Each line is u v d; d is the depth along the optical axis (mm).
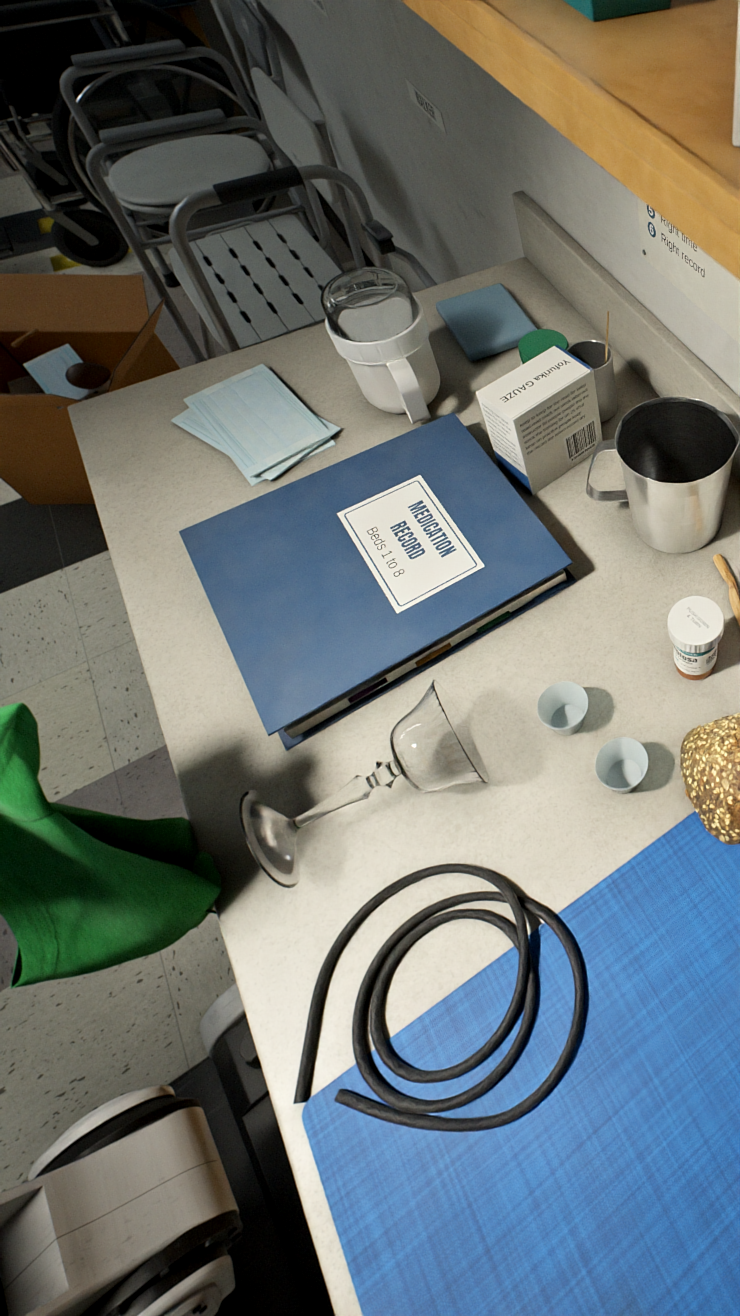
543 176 972
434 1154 479
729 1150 489
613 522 811
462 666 695
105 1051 1203
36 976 481
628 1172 479
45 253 2515
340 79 1638
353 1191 466
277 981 533
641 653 714
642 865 594
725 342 782
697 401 754
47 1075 1180
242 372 908
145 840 546
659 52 370
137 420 864
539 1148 484
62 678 1590
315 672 643
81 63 1949
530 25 382
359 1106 486
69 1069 1186
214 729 644
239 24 1976
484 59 383
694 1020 532
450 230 1466
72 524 1837
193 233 1939
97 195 2286
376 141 1628
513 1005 523
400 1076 498
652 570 775
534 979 537
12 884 454
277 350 953
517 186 1064
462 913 561
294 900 566
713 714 679
